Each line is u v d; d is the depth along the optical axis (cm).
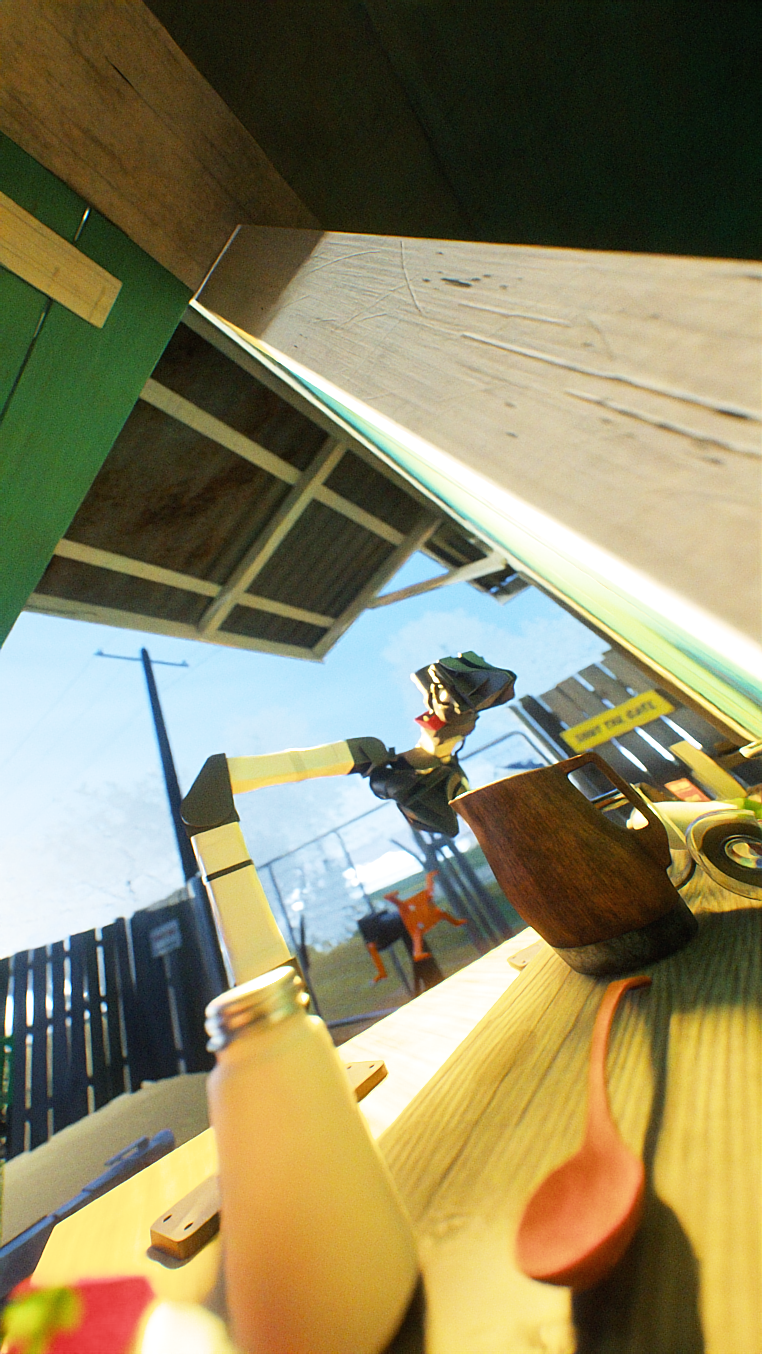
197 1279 25.1
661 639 36.6
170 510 133.6
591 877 30.1
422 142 83.4
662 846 32.5
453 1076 24.0
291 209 52.9
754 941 25.3
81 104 41.6
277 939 44.6
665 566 13.5
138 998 414.0
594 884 29.8
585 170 96.1
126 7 38.2
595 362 16.8
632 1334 9.9
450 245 24.5
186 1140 234.0
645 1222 12.2
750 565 12.1
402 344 25.1
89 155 44.3
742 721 62.2
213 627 160.9
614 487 15.1
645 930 28.3
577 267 18.5
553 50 79.2
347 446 136.8
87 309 50.3
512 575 301.7
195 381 112.8
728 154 103.2
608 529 14.9
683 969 25.4
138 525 131.9
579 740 221.8
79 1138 306.7
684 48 85.0
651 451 14.6
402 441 28.8
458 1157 17.7
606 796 47.1
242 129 46.3
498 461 18.6
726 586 12.4
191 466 127.0
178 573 147.3
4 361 51.4
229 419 124.1
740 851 44.8
